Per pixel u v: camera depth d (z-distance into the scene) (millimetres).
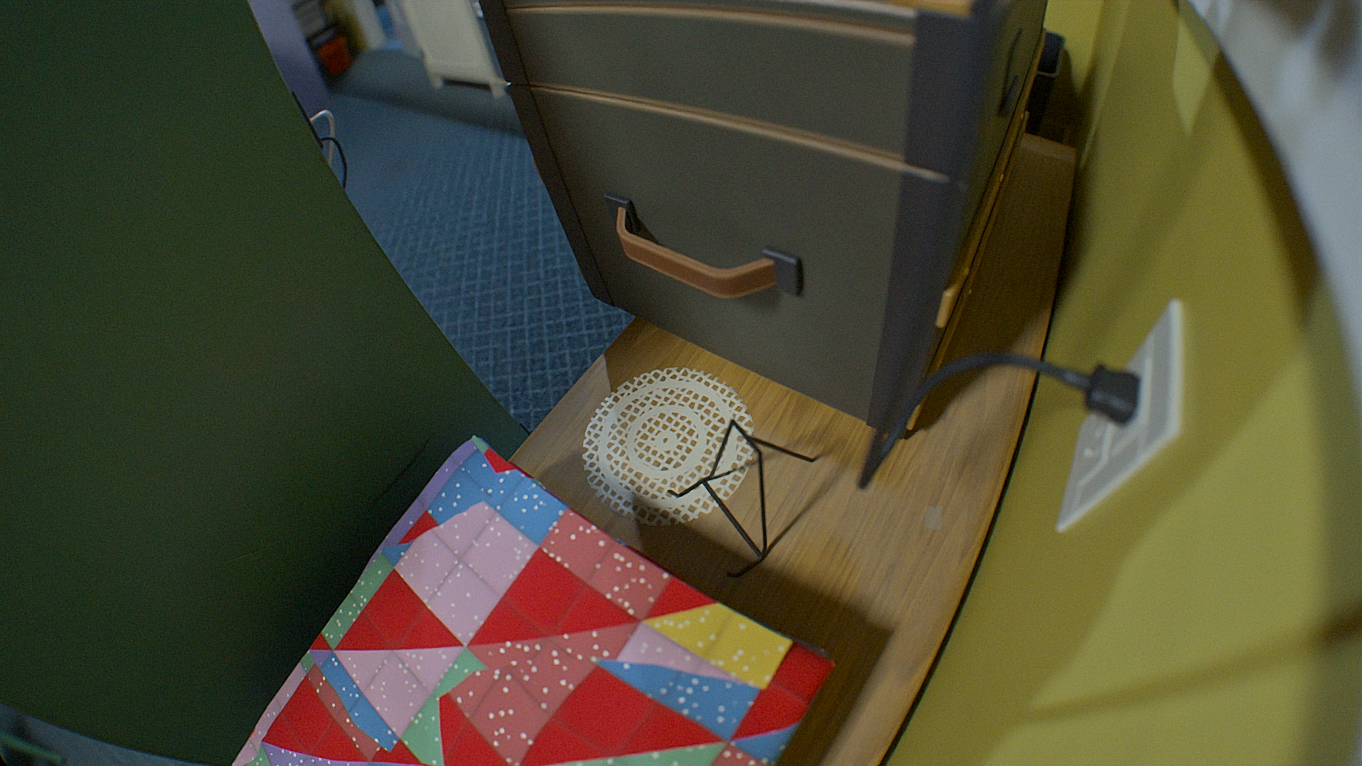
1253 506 84
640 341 558
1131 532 149
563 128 395
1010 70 280
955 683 261
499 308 1021
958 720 212
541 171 459
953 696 248
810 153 285
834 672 320
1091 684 115
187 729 153
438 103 1912
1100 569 160
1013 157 646
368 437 365
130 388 164
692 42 272
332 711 195
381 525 390
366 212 1362
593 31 303
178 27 149
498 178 1391
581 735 211
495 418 508
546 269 1095
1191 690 70
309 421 308
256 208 238
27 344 88
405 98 2052
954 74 209
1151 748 69
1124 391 186
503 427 522
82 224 122
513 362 919
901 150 253
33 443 86
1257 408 100
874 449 197
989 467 427
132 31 121
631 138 358
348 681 215
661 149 350
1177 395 154
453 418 454
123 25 114
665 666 248
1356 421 58
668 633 263
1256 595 67
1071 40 1054
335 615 249
